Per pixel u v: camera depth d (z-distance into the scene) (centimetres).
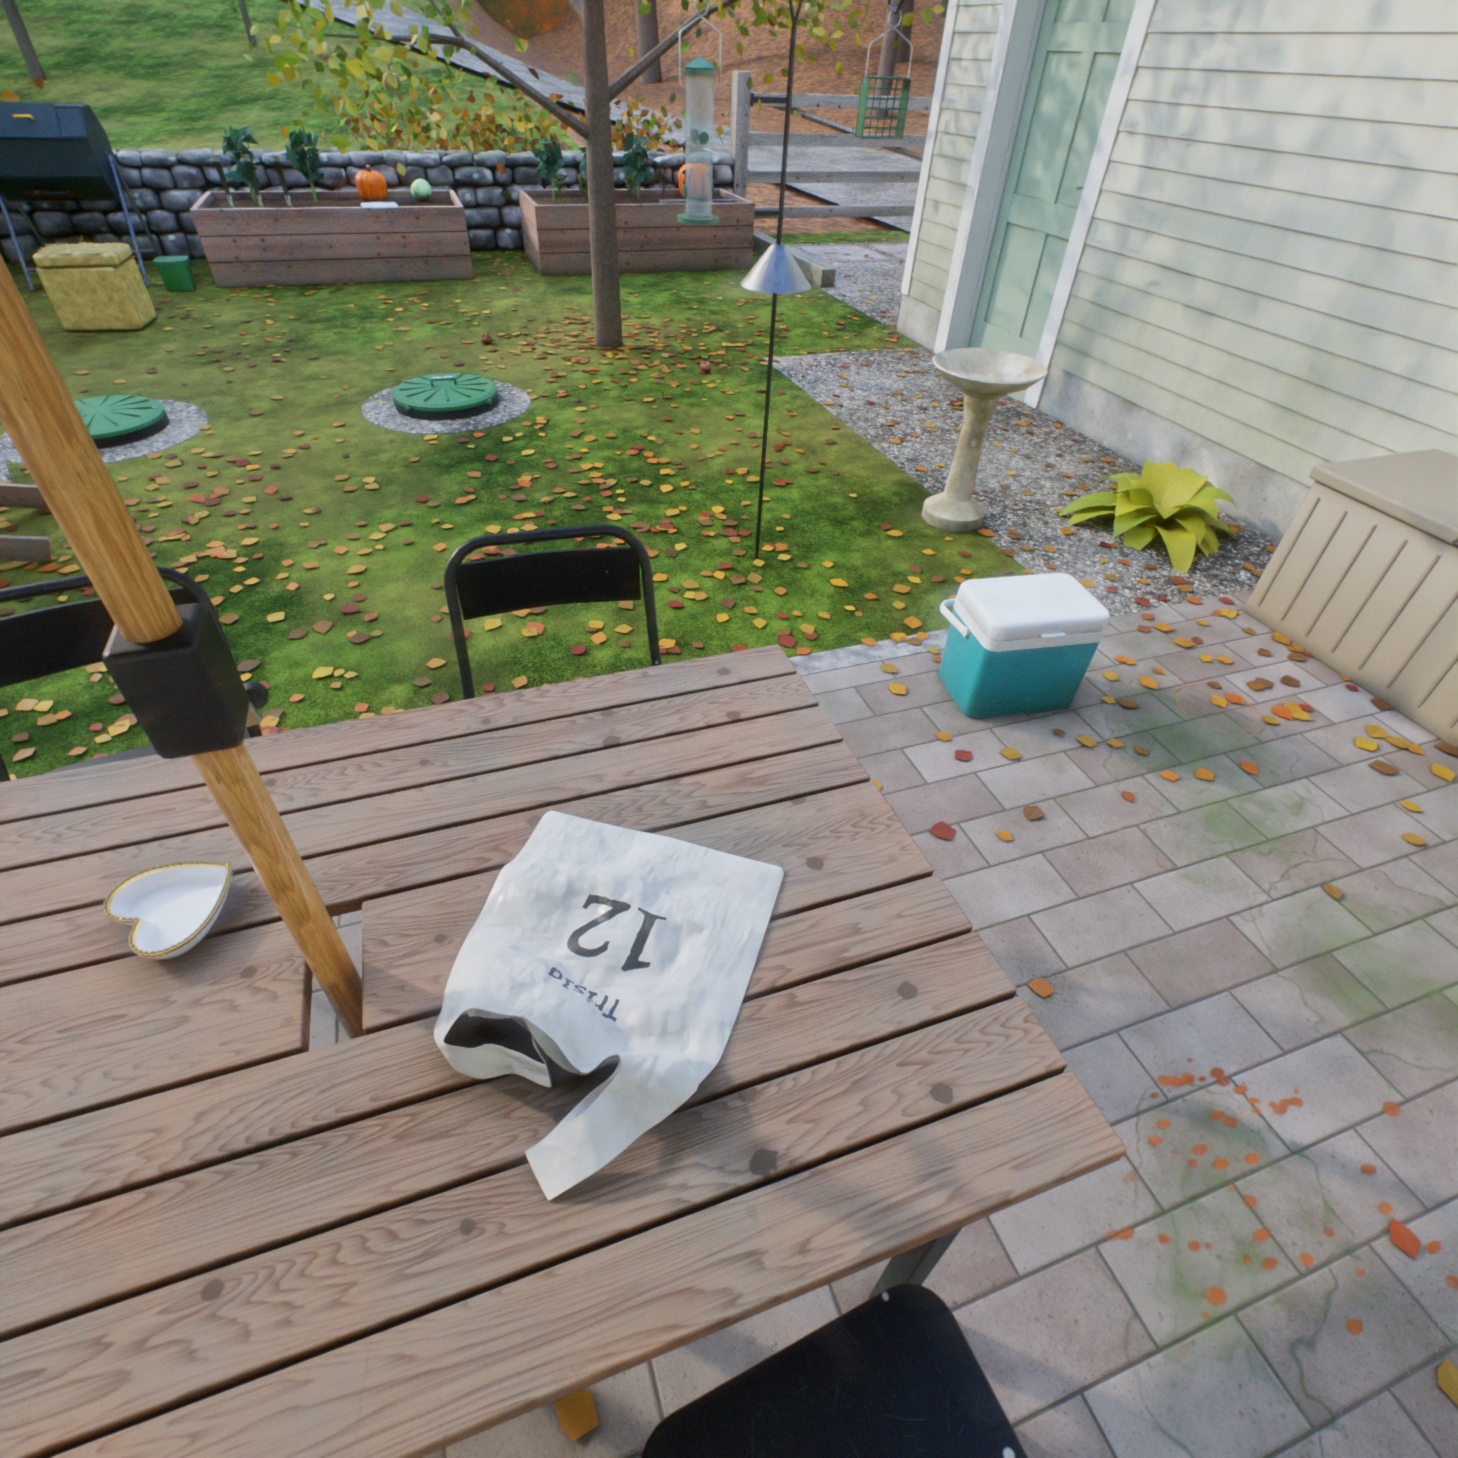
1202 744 230.1
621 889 91.0
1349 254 285.6
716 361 493.8
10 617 130.6
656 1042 79.0
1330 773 222.4
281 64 353.8
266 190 650.5
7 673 134.7
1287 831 204.8
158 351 472.6
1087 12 387.8
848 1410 79.7
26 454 45.4
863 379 478.2
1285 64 293.1
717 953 86.2
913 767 218.4
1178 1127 146.6
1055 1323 123.1
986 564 308.2
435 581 284.4
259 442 374.2
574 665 249.0
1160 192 350.6
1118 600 290.7
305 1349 60.0
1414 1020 164.9
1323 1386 118.3
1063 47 403.3
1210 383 346.0
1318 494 254.7
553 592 159.3
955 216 481.8
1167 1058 156.7
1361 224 280.2
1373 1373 119.7
